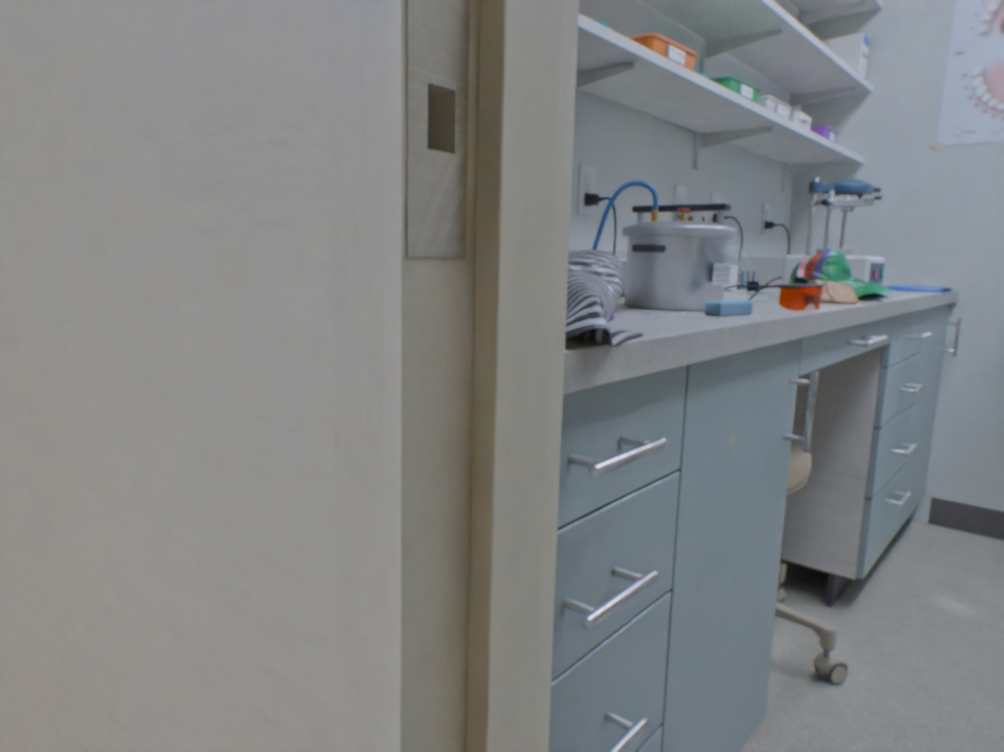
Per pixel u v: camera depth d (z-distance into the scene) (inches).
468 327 13.86
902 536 97.68
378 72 12.09
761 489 44.52
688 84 59.03
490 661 14.82
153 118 18.22
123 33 18.69
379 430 13.19
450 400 13.73
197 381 18.39
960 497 100.20
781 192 106.02
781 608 64.84
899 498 86.10
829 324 48.80
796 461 61.31
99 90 19.98
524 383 14.49
